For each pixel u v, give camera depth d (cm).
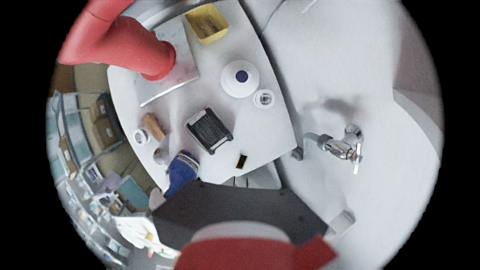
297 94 35.2
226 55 30.3
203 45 28.3
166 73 26.0
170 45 24.3
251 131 36.5
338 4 8.0
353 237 18.4
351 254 15.5
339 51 14.4
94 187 71.0
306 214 7.7
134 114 28.1
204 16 25.4
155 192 15.1
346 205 24.8
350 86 15.9
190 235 5.1
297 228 6.0
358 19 7.0
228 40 29.3
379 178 12.4
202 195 10.2
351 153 14.7
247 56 31.4
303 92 31.7
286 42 26.7
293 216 7.7
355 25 8.2
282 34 26.1
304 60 24.6
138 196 72.8
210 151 32.2
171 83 27.8
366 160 16.3
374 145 13.7
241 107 34.3
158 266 46.5
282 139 39.1
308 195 59.1
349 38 10.9
